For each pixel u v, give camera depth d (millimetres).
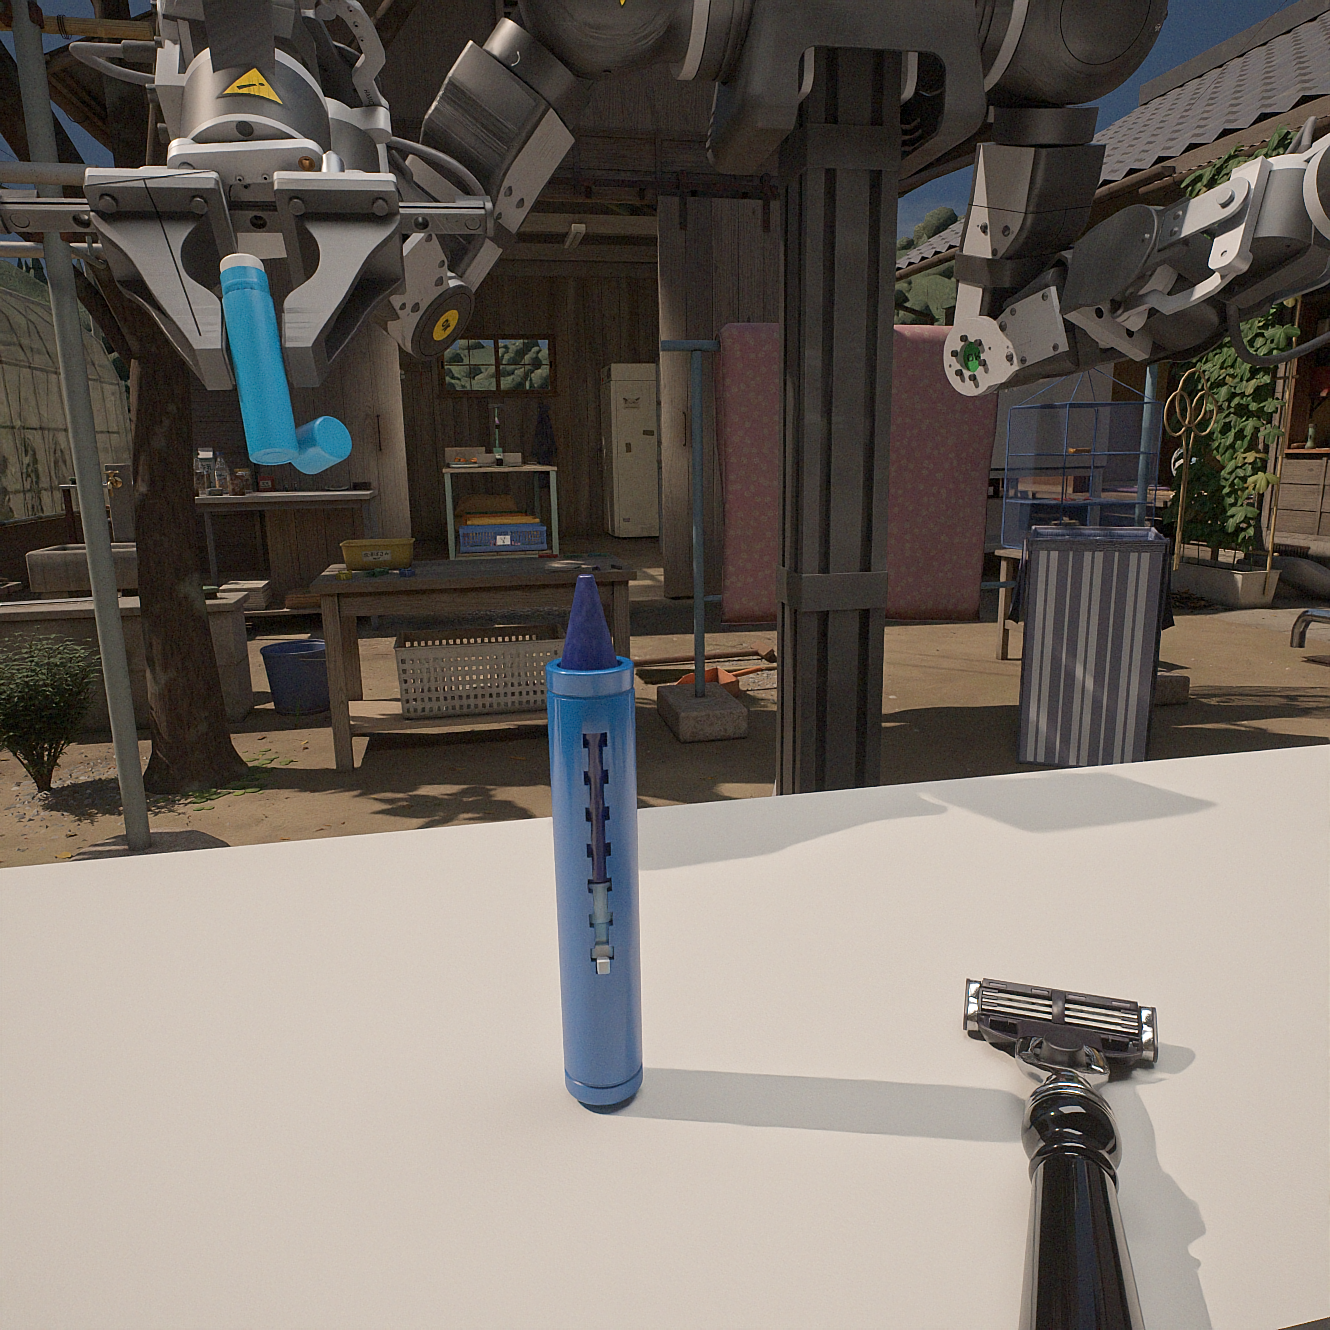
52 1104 217
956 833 360
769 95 568
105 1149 203
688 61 598
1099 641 2640
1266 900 304
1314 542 6126
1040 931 287
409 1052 234
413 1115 212
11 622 3126
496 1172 195
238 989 263
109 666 1846
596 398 10185
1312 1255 172
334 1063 230
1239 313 617
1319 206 506
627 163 5372
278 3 402
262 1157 200
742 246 5516
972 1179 191
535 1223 182
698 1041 237
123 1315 164
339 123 484
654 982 263
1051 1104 178
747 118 579
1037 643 2698
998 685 3681
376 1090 220
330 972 271
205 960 278
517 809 2490
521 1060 230
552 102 589
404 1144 203
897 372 3029
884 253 628
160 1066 230
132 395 2590
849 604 671
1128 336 668
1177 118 7705
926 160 651
